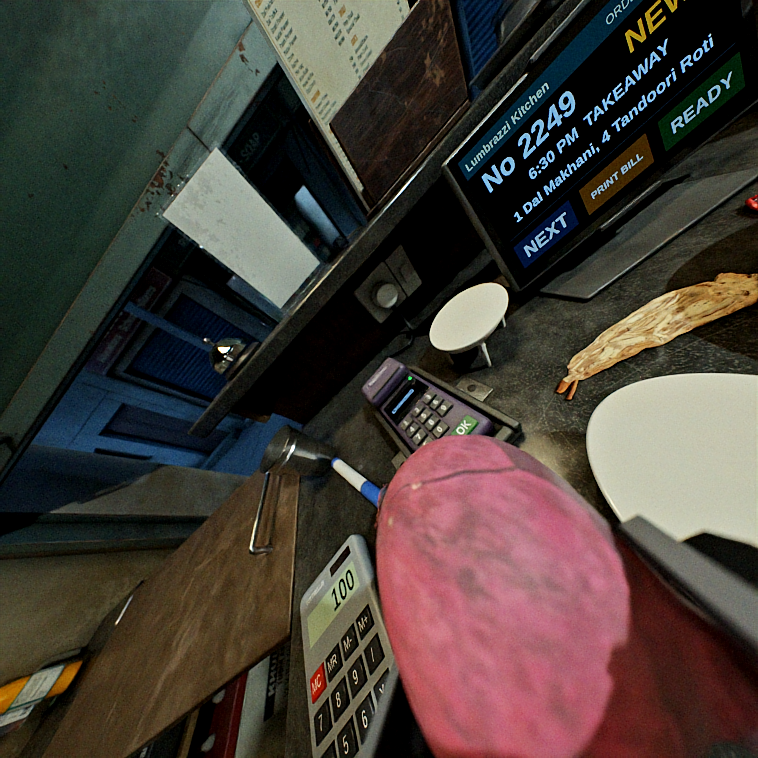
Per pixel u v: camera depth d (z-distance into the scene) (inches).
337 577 7.02
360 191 9.88
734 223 5.84
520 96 5.99
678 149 6.36
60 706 18.46
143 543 26.73
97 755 11.09
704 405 3.05
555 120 6.16
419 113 7.80
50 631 22.88
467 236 14.33
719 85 5.83
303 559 9.35
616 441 3.44
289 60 7.11
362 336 15.68
